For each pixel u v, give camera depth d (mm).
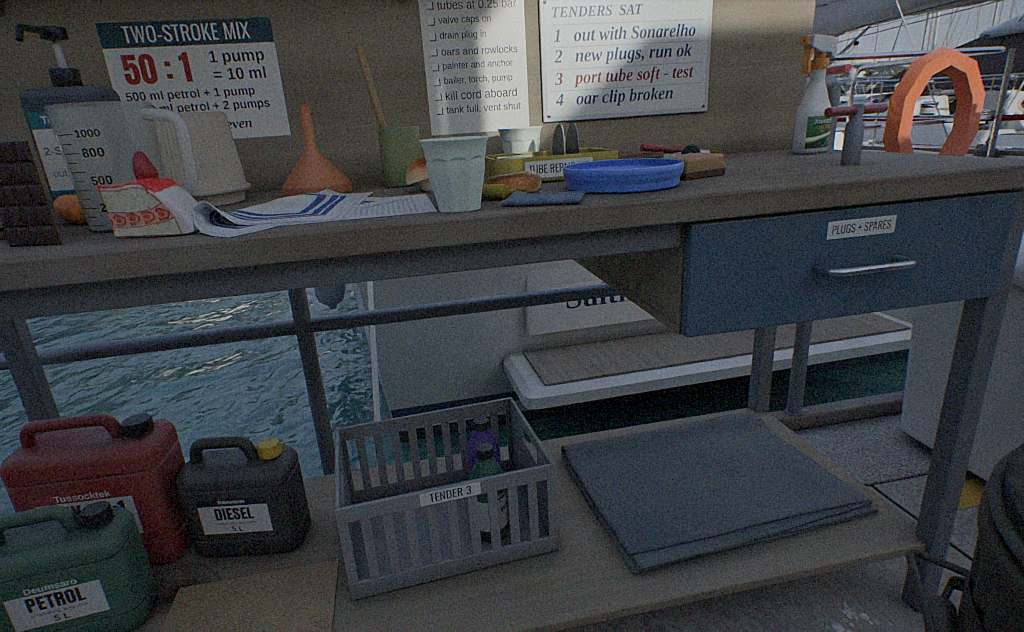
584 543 1168
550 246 775
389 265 741
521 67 1208
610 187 815
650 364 2587
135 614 1020
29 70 1049
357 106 1172
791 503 1210
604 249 791
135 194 694
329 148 1187
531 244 769
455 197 740
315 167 1036
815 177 853
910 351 1646
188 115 939
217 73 1106
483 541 1181
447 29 1158
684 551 1106
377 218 745
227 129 1002
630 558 1114
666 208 757
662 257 875
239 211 803
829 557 1091
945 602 600
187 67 1094
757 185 812
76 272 646
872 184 805
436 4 1140
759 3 1260
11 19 1021
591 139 1284
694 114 1311
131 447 1106
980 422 1465
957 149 2773
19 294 670
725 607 1195
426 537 1203
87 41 1052
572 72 1223
